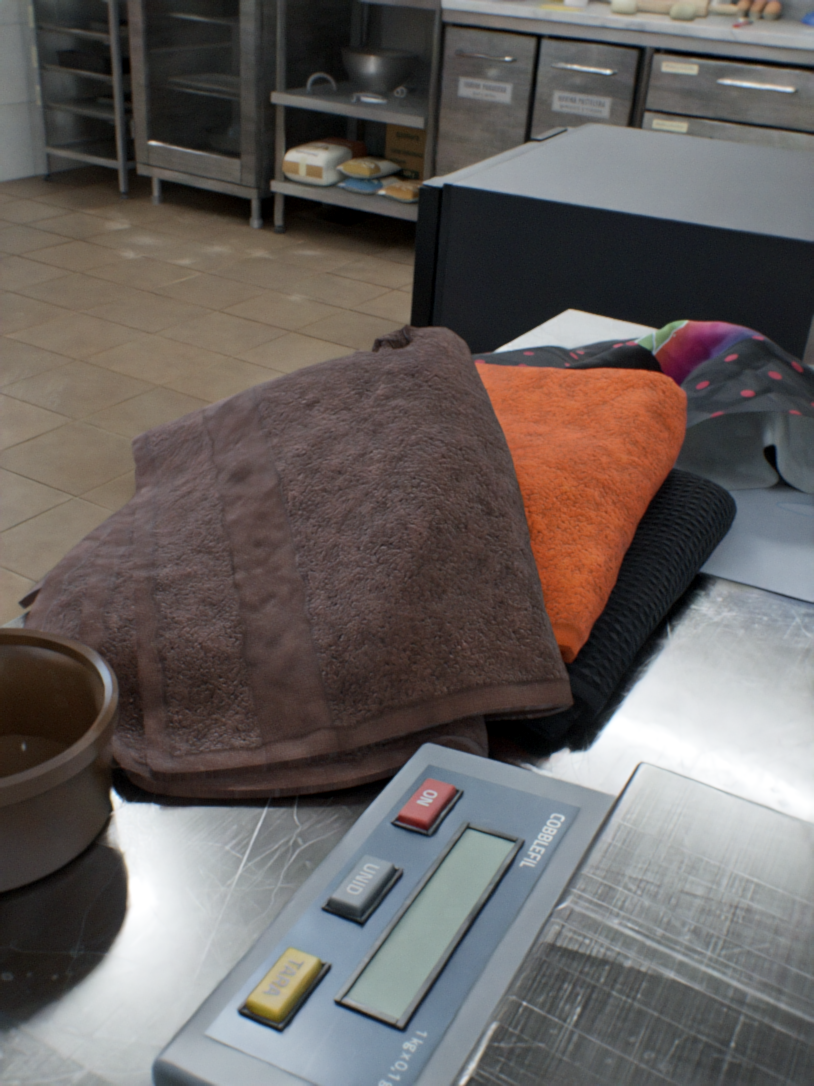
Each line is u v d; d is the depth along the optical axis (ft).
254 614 1.444
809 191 5.020
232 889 1.184
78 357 10.664
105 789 1.223
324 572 1.462
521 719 1.437
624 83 11.912
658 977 0.935
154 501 1.664
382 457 1.548
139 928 1.133
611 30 11.800
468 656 1.368
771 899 1.019
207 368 10.637
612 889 1.016
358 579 1.427
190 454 1.727
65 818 1.160
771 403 1.986
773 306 4.376
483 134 12.925
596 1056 0.867
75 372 10.336
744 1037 0.891
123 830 1.248
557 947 0.955
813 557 1.887
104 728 1.164
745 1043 0.887
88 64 15.697
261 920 1.151
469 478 1.516
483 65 12.621
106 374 10.344
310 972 1.006
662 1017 0.902
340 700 1.359
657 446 1.790
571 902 0.999
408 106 13.917
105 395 9.921
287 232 15.103
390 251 14.612
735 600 1.756
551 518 1.593
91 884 1.178
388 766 1.328
